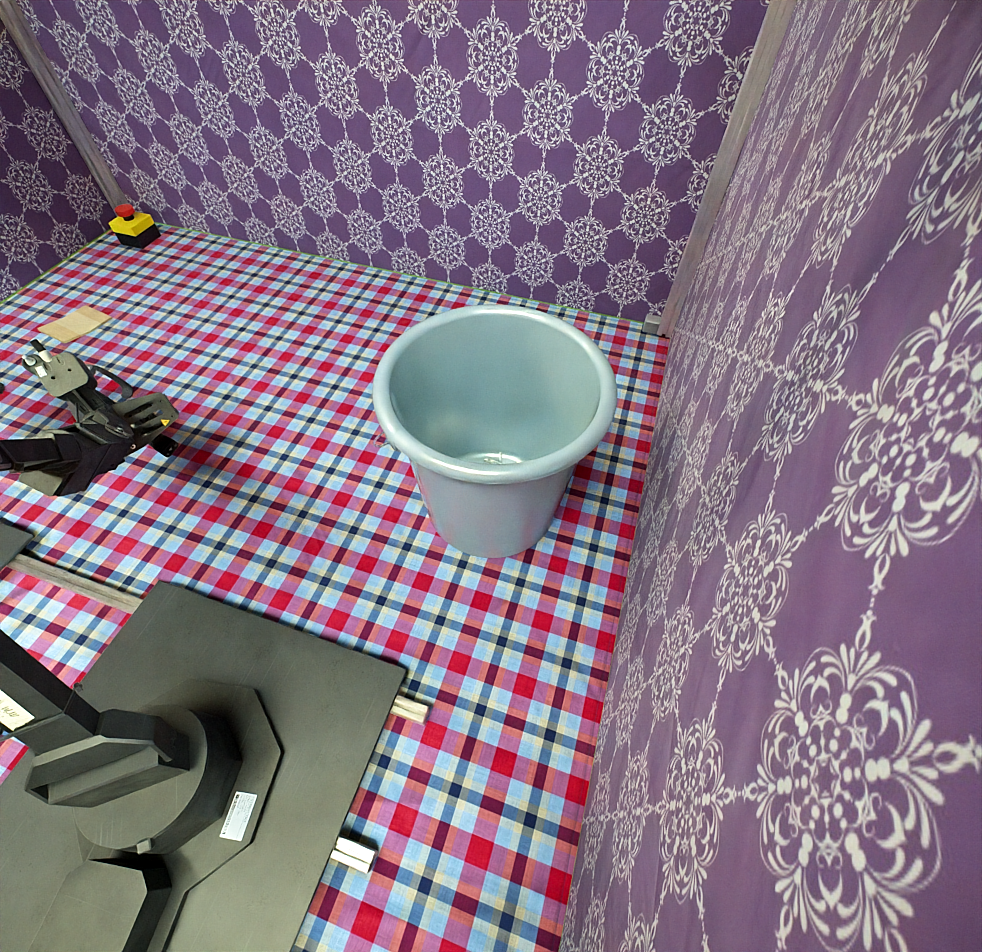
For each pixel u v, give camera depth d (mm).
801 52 513
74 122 1116
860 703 156
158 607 671
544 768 587
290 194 1105
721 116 759
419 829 552
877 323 209
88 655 659
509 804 566
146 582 720
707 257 806
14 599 703
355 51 849
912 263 195
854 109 309
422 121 901
